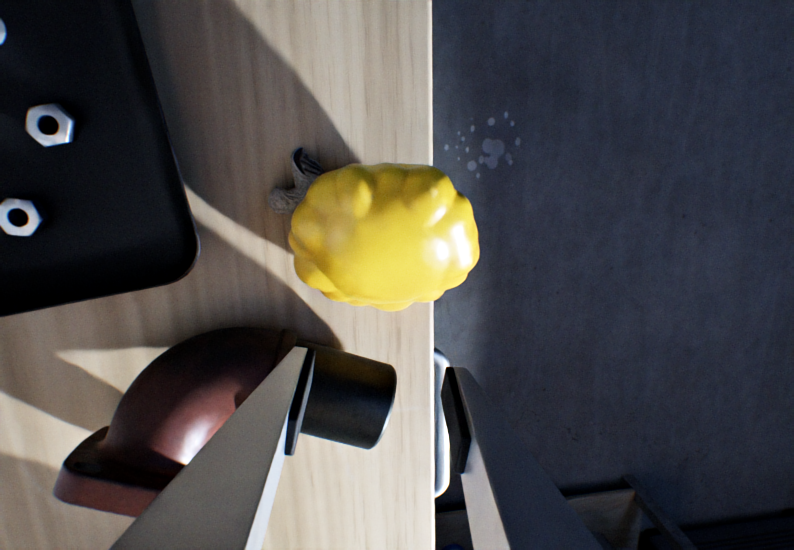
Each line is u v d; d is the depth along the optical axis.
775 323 1.468
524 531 0.089
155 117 0.259
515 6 1.139
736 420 1.543
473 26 1.138
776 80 1.273
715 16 1.209
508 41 1.157
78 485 0.232
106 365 0.302
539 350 1.382
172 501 0.083
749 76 1.260
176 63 0.265
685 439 1.535
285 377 0.127
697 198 1.328
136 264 0.282
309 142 0.285
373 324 0.320
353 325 0.318
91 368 0.302
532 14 1.149
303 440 0.334
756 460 1.597
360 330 0.319
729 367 1.487
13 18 0.247
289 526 0.350
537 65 1.180
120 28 0.252
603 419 1.472
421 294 0.279
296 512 0.348
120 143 0.269
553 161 1.247
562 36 1.171
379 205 0.241
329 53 0.274
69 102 0.260
